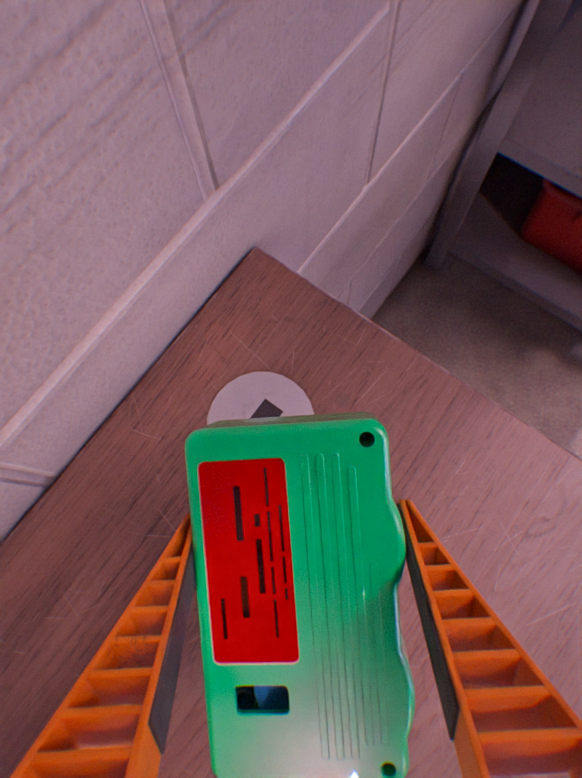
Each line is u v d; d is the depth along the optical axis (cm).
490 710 11.7
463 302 115.8
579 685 29.2
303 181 39.1
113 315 28.9
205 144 26.3
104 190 22.2
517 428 33.4
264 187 34.4
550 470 32.6
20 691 30.1
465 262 118.5
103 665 13.1
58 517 32.8
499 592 30.7
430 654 13.6
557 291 102.9
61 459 33.2
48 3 15.5
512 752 10.8
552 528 31.6
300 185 39.1
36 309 23.1
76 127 19.0
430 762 28.4
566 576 30.8
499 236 106.6
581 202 107.7
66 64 17.2
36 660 30.5
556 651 29.8
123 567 31.8
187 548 16.2
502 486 32.4
